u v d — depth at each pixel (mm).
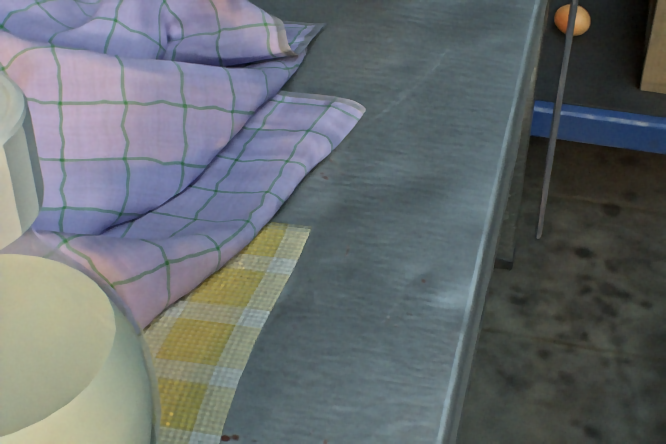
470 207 457
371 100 513
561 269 1620
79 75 442
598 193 1752
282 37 506
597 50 1729
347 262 430
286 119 493
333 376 387
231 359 390
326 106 498
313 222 448
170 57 521
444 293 418
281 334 401
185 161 452
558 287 1591
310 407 376
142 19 504
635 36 1761
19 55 444
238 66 523
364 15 570
